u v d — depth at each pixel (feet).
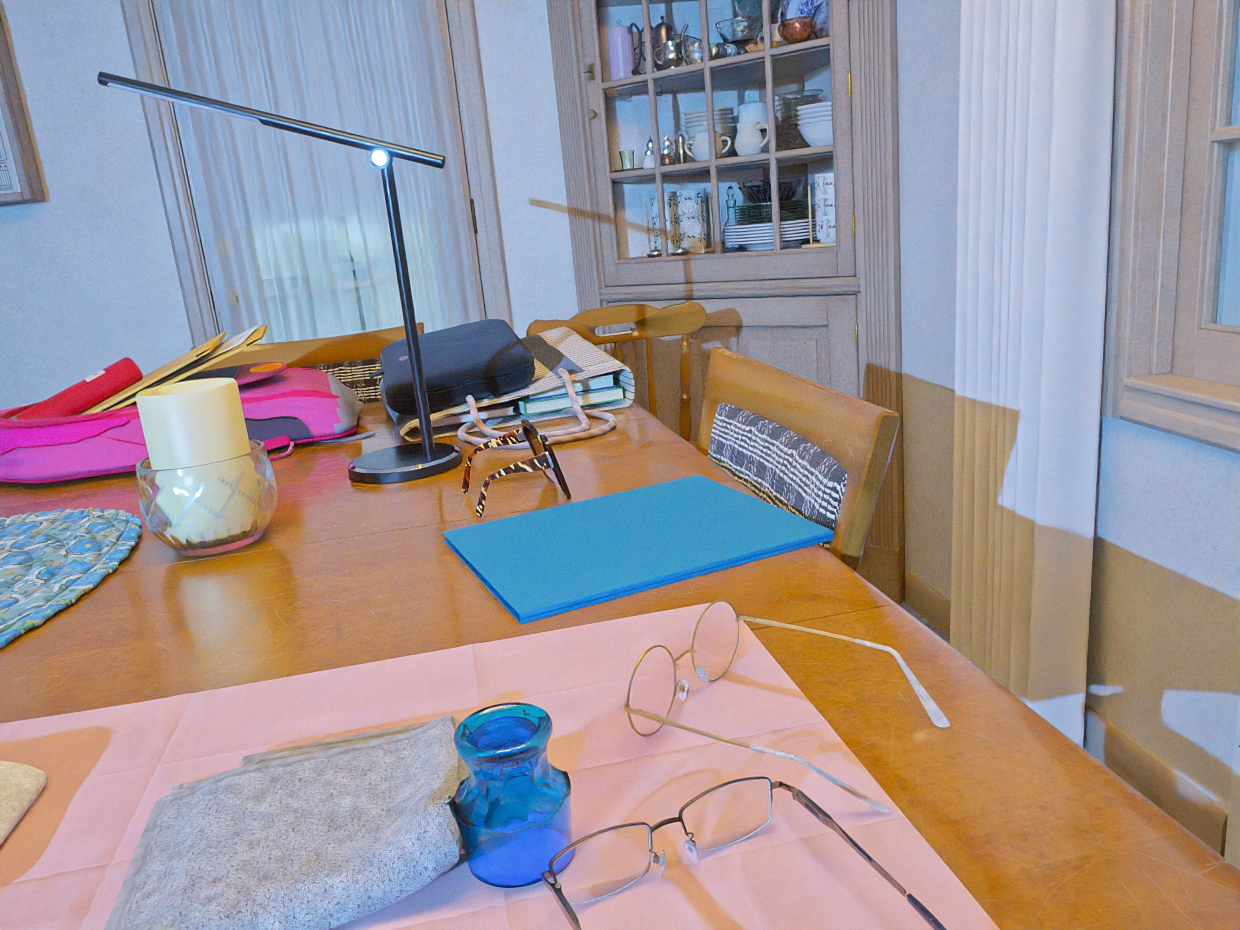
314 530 3.323
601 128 8.457
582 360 5.029
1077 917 1.276
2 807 1.700
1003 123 4.979
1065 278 4.716
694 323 7.031
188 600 2.769
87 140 8.200
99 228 8.384
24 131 8.013
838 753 1.696
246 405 4.608
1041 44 4.595
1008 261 5.089
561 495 3.451
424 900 1.427
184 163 8.384
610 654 2.162
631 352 8.933
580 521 3.041
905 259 7.237
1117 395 4.974
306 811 1.587
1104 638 5.419
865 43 6.905
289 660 2.302
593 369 4.819
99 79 3.688
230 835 1.544
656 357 8.790
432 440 4.041
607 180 8.573
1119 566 5.203
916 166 6.873
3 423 4.451
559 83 8.573
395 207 3.780
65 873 1.571
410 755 1.720
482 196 8.788
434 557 2.928
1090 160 4.599
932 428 7.165
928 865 1.397
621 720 1.877
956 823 1.486
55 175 8.227
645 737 1.808
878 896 1.346
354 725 1.959
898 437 7.589
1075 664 5.316
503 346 4.834
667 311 7.017
